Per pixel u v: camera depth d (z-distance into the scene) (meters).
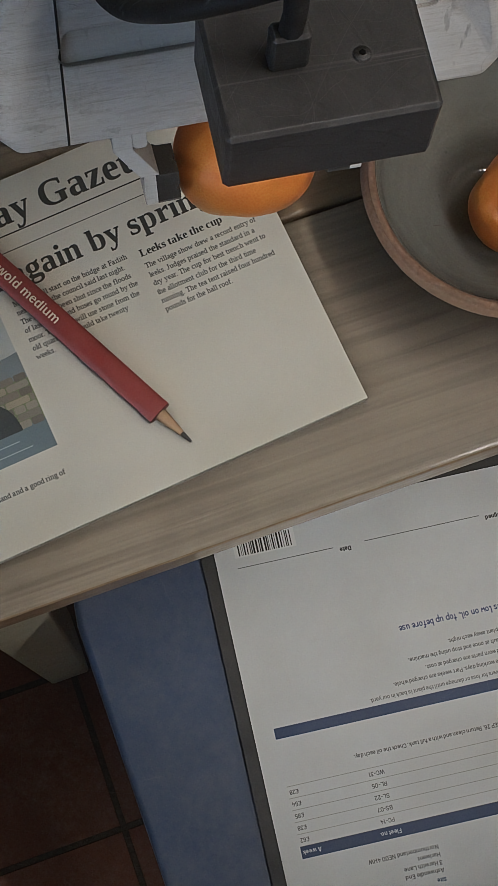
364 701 1.112
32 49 0.605
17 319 0.860
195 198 0.694
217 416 0.849
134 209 0.874
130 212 0.873
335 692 1.113
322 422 0.855
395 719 1.109
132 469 0.843
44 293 0.858
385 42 0.502
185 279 0.865
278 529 0.860
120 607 1.129
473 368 0.861
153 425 0.848
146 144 0.661
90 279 0.865
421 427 0.854
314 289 0.870
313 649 1.119
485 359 0.862
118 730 1.111
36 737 1.559
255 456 0.851
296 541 1.135
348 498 0.847
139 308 0.862
